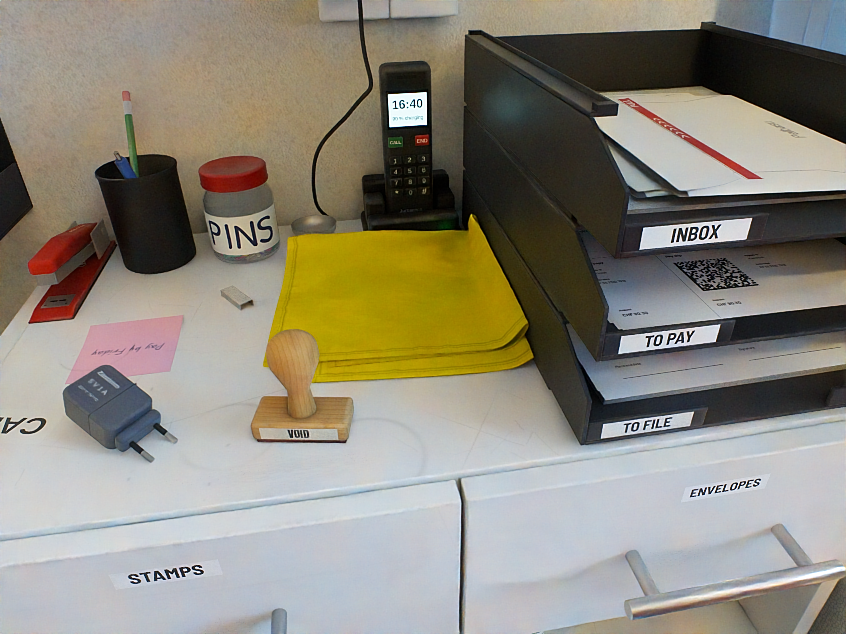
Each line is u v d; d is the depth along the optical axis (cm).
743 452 37.9
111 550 32.7
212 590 35.7
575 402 37.8
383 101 56.6
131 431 37.9
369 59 61.9
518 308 47.0
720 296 38.7
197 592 35.6
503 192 49.1
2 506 35.0
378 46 61.4
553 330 40.5
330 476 36.6
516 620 42.9
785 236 32.0
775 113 52.5
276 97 62.3
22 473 37.1
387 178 60.7
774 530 42.0
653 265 42.3
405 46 61.8
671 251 31.1
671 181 34.3
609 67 59.8
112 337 49.5
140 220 55.7
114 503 35.1
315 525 34.2
